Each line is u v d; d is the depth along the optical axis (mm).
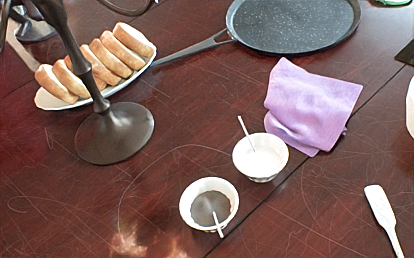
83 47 691
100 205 564
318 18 780
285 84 640
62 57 834
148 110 676
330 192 522
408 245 460
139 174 591
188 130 637
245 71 713
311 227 493
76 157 634
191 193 522
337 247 471
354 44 717
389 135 569
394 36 715
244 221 513
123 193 572
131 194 569
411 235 467
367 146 562
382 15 762
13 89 784
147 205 552
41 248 532
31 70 819
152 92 713
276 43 747
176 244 506
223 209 503
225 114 648
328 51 715
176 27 844
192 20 853
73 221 553
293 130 594
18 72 821
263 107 645
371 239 471
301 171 551
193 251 496
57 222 556
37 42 887
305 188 532
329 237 481
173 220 530
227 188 516
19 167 639
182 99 688
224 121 638
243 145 562
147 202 555
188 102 681
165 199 554
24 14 990
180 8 894
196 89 700
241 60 736
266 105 620
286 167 559
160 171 589
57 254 522
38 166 634
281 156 546
